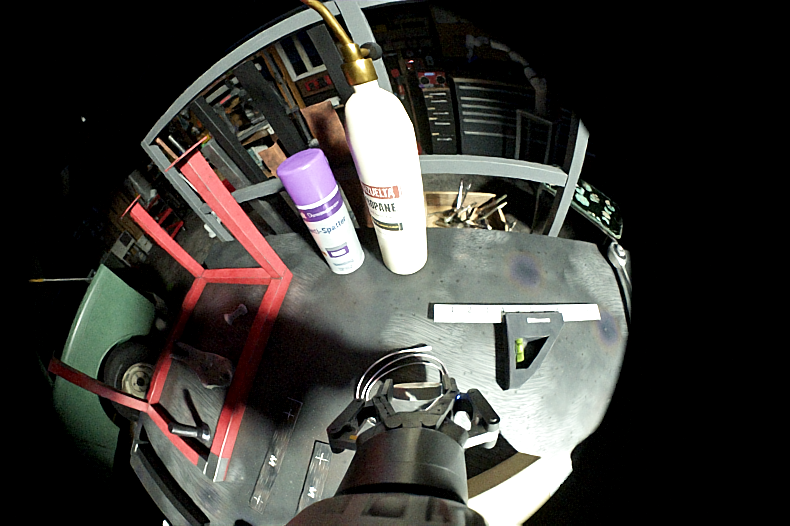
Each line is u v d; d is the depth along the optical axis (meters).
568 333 0.180
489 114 1.205
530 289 0.241
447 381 0.190
